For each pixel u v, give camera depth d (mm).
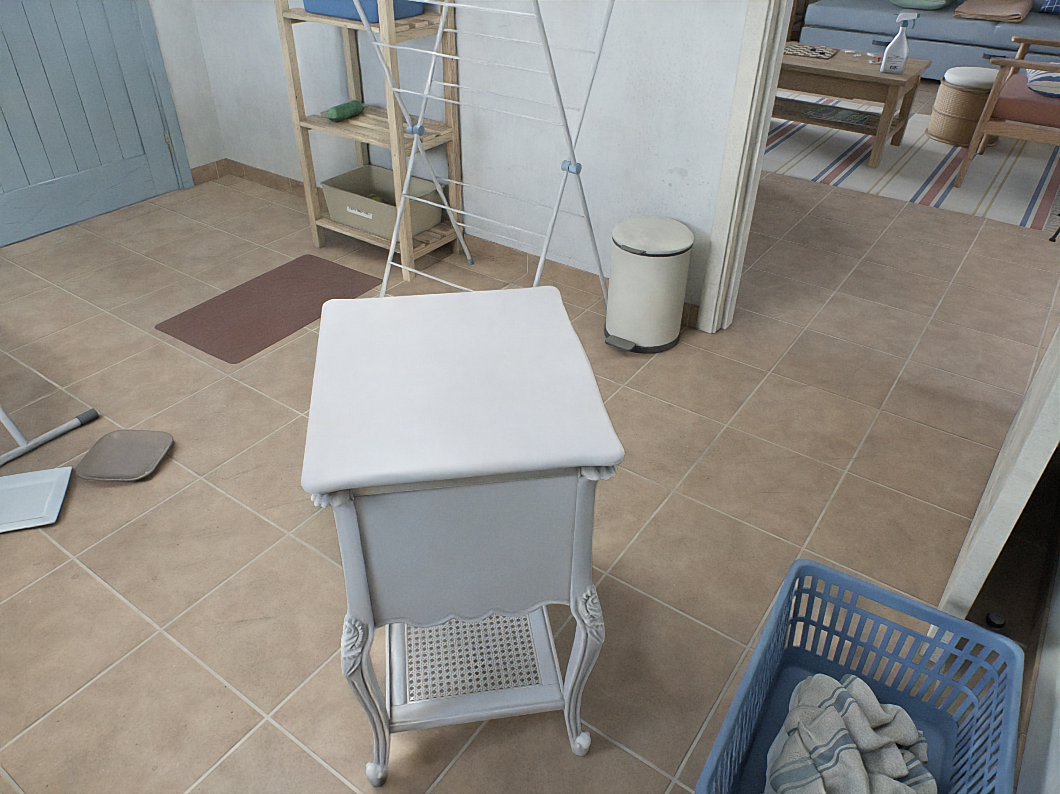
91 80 3090
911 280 2892
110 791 1295
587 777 1324
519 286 2818
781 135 4354
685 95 2230
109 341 2469
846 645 1552
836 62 3937
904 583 1686
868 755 1226
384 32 2346
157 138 3387
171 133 3419
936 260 3038
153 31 3203
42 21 2878
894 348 2491
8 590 1641
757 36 2028
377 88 2917
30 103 2940
